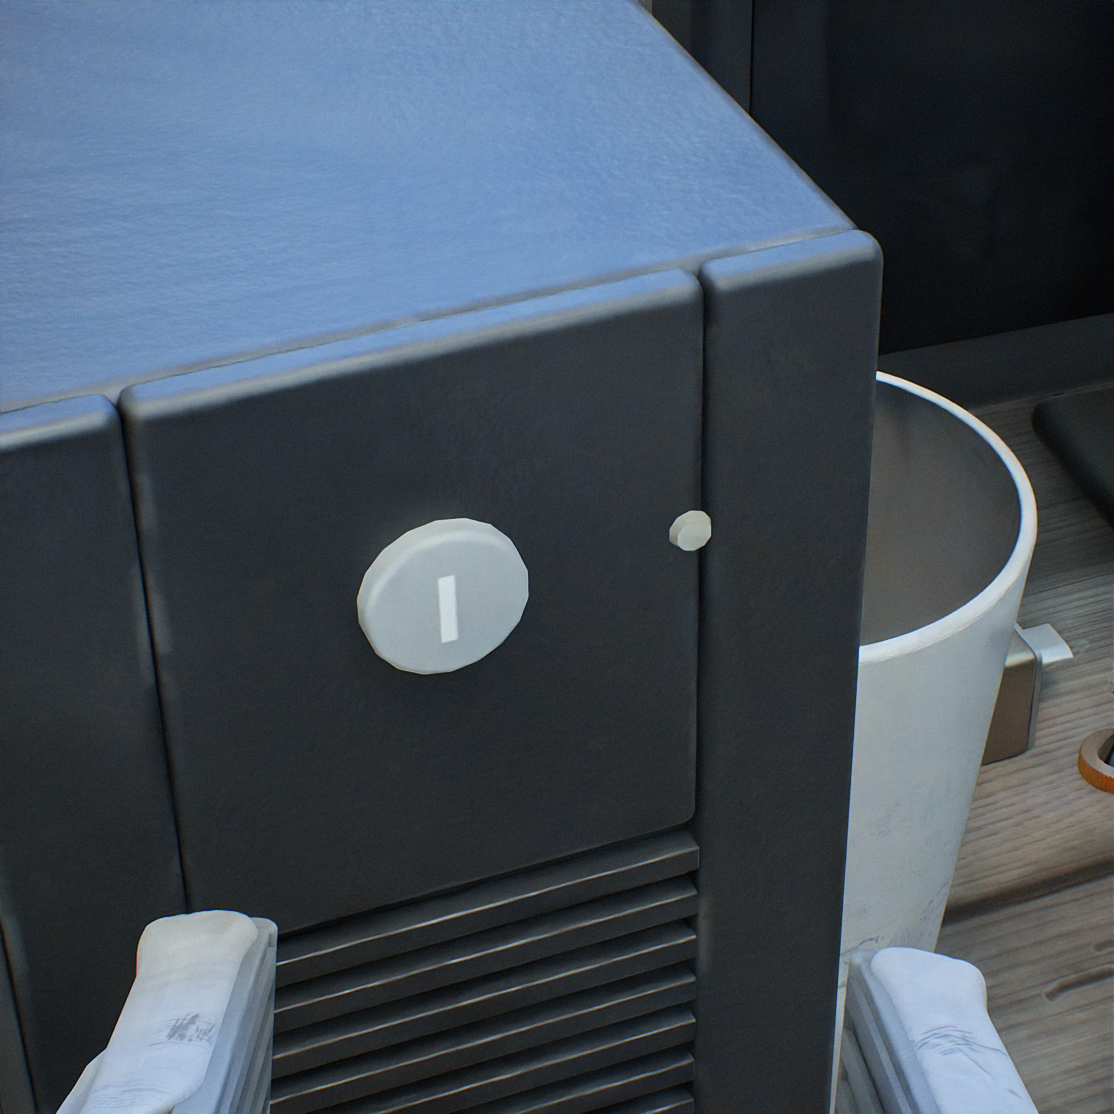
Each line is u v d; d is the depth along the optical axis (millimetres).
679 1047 345
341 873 303
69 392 263
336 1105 328
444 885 310
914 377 548
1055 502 708
